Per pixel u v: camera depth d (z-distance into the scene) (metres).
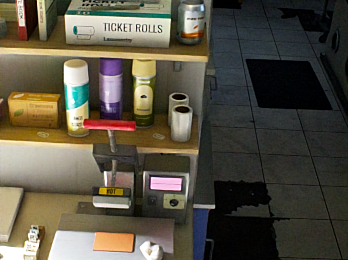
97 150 1.567
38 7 1.423
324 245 3.104
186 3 1.442
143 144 1.659
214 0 6.420
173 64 1.709
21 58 1.719
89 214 1.895
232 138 3.991
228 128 4.101
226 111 4.307
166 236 1.749
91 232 1.748
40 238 1.772
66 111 1.647
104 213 1.903
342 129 4.160
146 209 1.835
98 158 1.598
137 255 1.673
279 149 3.898
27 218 1.894
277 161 3.776
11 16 1.575
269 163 3.752
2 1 1.615
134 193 1.835
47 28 1.470
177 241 1.835
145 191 1.792
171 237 1.746
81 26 1.432
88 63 1.724
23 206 1.945
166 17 1.426
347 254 3.049
